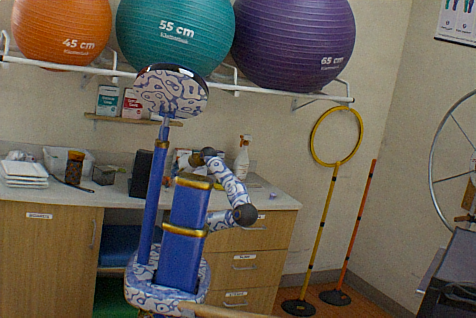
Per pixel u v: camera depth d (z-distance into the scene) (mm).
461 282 1774
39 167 2564
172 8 2512
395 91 3928
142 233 2279
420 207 3544
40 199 2389
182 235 2134
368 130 3895
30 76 2820
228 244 2893
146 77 2164
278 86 2914
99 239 2561
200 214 2149
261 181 3341
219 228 2261
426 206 3501
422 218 3509
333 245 3930
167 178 2838
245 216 2161
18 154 2632
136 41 2555
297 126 3615
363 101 3832
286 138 3591
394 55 3900
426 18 3769
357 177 3920
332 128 3746
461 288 1774
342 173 3850
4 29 2724
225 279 2921
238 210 2177
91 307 2585
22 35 2341
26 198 2358
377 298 3689
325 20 2790
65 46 2342
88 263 2550
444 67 3573
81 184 2673
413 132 3720
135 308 2811
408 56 3868
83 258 2535
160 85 2170
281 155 3594
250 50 2851
